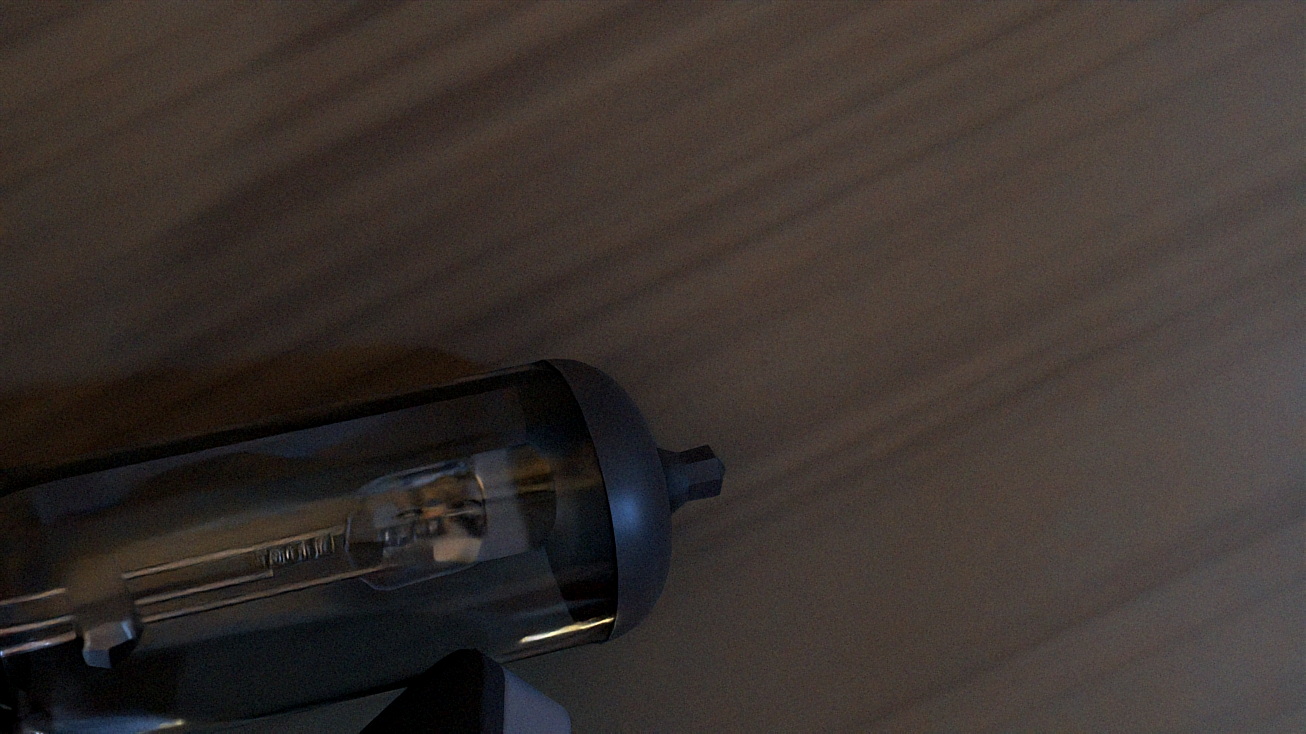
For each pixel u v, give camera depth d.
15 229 0.164
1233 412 0.174
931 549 0.175
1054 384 0.173
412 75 0.163
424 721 0.154
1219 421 0.174
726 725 0.177
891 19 0.165
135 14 0.161
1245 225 0.171
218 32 0.162
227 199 0.164
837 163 0.167
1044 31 0.166
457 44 0.163
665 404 0.171
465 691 0.152
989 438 0.173
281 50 0.162
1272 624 0.179
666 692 0.176
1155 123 0.168
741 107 0.166
